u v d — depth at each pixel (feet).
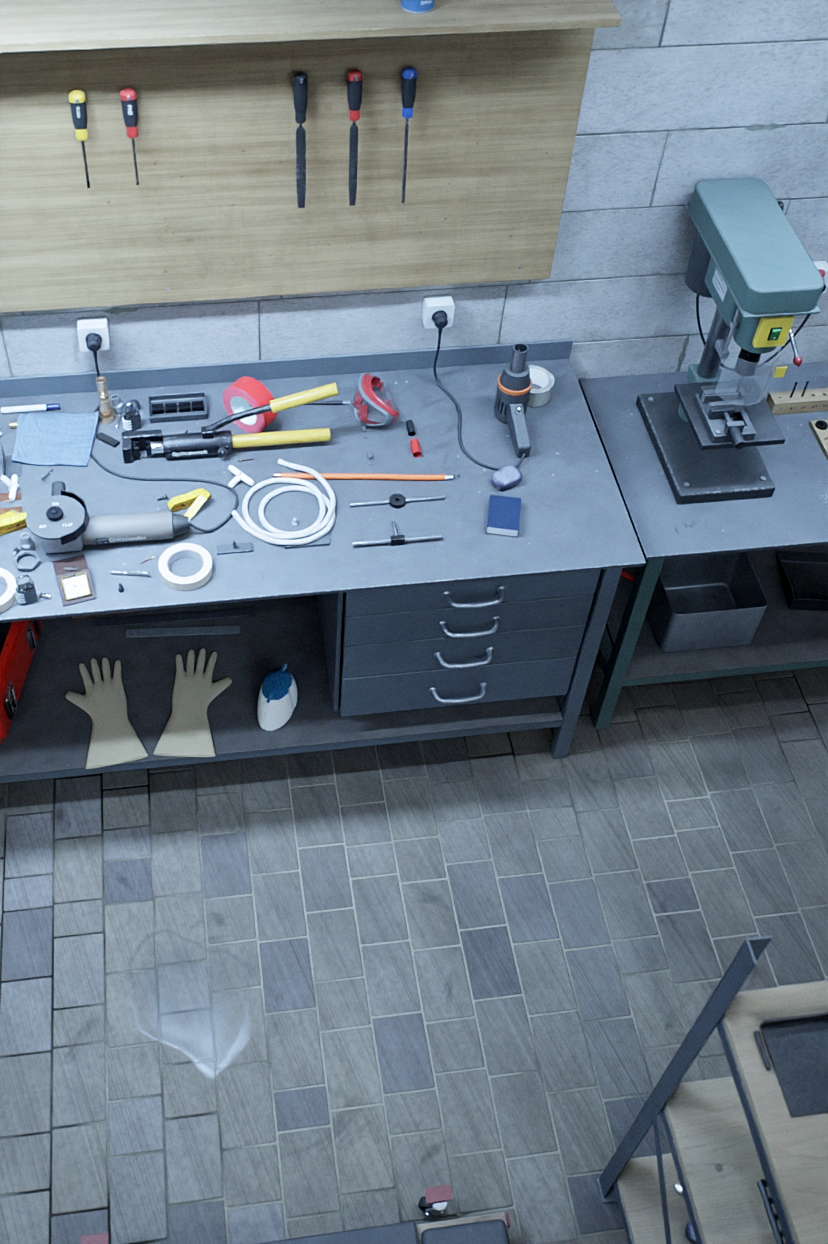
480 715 11.273
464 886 10.933
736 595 11.950
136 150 8.879
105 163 8.922
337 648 10.276
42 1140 9.526
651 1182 8.994
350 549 9.533
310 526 9.627
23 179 8.930
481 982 10.396
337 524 9.690
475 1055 10.016
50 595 9.144
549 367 10.909
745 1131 7.754
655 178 9.777
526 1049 10.059
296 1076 9.875
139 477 9.917
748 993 6.859
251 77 8.589
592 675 12.392
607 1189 9.241
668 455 10.473
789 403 10.904
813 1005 6.826
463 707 11.322
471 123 9.071
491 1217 8.998
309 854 11.089
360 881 10.940
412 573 9.400
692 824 11.380
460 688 10.751
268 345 10.493
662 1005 10.314
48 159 8.841
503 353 10.845
